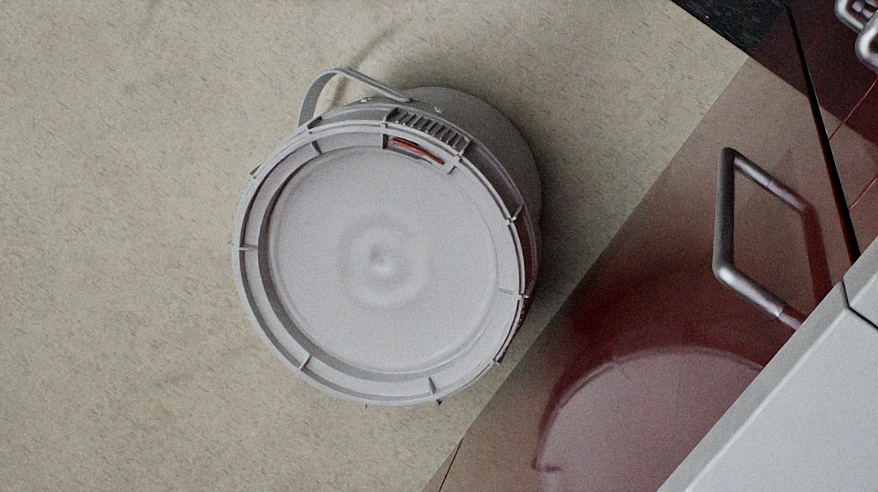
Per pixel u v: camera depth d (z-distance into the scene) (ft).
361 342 4.053
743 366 1.794
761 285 1.990
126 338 5.208
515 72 4.435
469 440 4.305
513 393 4.015
